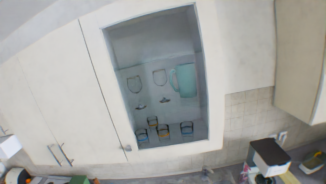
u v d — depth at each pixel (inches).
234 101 31.45
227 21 24.25
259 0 20.59
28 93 23.36
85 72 20.18
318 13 11.57
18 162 59.26
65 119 24.65
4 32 28.18
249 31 24.12
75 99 22.47
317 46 13.79
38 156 31.65
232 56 27.32
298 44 17.65
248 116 32.51
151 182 43.87
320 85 14.97
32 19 28.78
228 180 35.18
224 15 23.82
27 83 22.43
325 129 29.23
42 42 18.73
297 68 19.47
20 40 31.66
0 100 25.48
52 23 29.02
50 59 19.87
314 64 15.32
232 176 35.71
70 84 21.37
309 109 18.12
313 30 13.57
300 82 19.44
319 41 13.13
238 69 28.30
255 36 24.27
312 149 29.60
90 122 24.08
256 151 27.96
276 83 26.86
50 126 26.08
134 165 45.40
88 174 51.64
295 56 19.22
